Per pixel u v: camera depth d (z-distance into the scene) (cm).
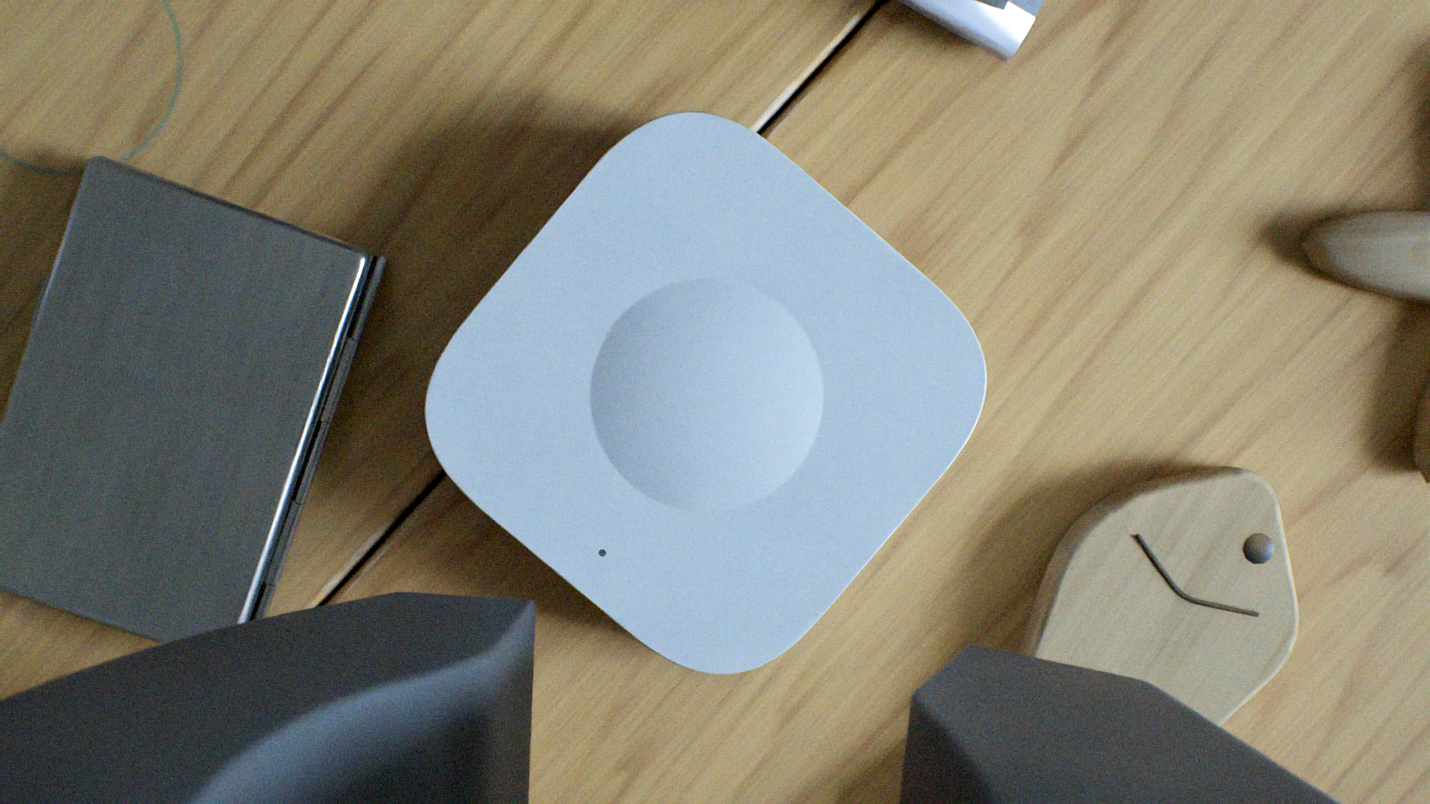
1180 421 33.4
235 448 31.7
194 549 31.8
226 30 32.3
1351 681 33.8
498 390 30.4
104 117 32.3
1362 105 33.1
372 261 31.9
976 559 33.4
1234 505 32.4
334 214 32.6
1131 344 33.3
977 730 9.0
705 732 33.5
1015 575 33.5
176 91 32.3
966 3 31.5
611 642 33.3
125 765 7.3
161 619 31.8
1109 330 33.2
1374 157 33.2
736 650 30.8
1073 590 32.4
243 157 32.5
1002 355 33.2
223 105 32.4
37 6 32.2
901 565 33.4
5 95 32.2
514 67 32.5
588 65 32.6
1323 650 33.8
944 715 9.3
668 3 32.5
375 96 32.5
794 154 32.8
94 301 31.4
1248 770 9.0
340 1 32.3
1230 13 32.9
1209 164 33.1
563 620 33.2
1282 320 33.3
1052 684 10.8
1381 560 33.7
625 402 30.3
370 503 33.0
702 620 30.8
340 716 8.4
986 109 32.9
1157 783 8.4
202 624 31.9
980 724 9.2
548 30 32.5
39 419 31.5
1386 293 32.9
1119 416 33.3
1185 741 9.5
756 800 33.6
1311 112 33.1
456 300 32.8
